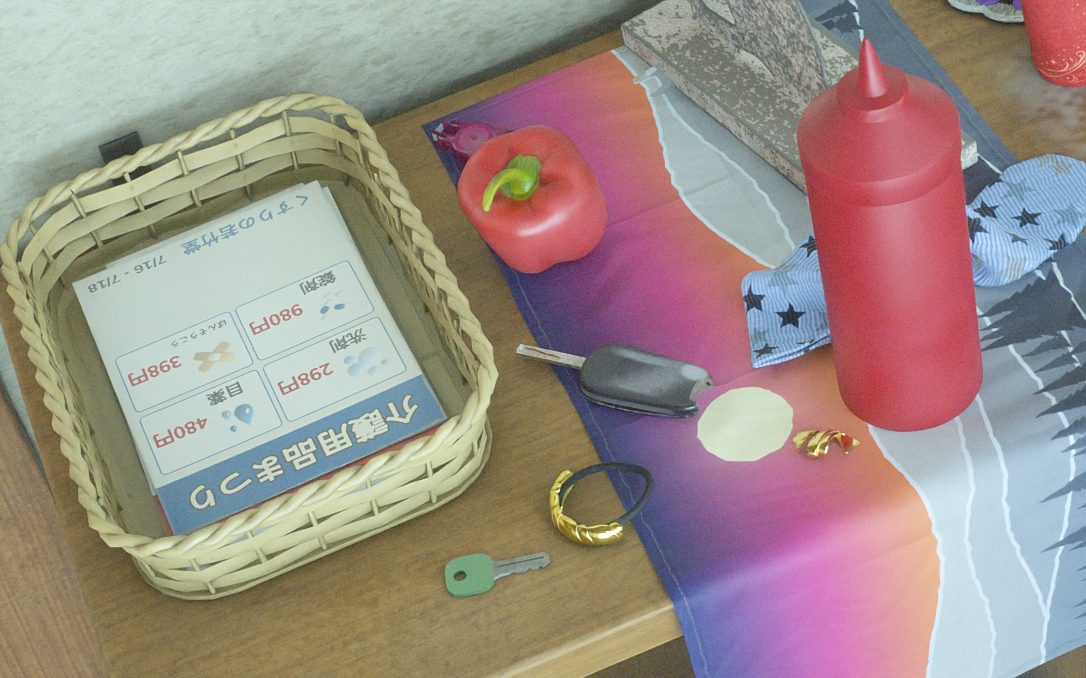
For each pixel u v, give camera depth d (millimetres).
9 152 1572
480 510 1379
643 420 1400
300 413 1427
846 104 1233
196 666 1342
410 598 1345
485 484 1392
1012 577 1381
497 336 1470
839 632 1359
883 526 1321
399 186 1482
